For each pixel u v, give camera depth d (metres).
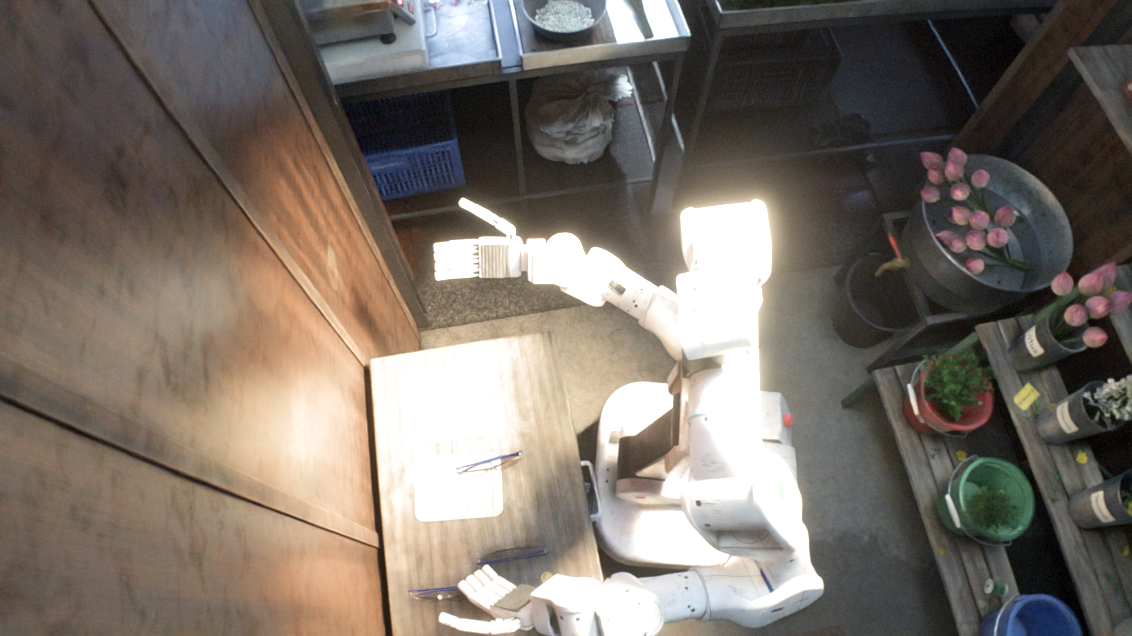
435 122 2.813
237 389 0.813
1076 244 1.866
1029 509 1.716
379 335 1.741
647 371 2.392
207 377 0.736
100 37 0.591
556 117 2.592
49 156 0.499
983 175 1.741
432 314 2.472
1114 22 1.577
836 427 2.312
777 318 2.477
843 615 2.064
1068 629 1.611
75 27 0.549
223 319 0.804
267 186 1.038
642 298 1.348
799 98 2.889
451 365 1.482
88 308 0.530
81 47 0.557
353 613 1.113
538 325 2.460
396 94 1.829
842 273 2.469
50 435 0.457
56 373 0.476
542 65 1.829
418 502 1.360
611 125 2.764
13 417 0.421
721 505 0.930
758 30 1.842
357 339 1.492
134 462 0.563
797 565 1.039
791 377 2.385
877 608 2.071
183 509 0.633
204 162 0.809
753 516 0.907
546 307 2.486
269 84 1.112
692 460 0.971
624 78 2.515
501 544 1.331
